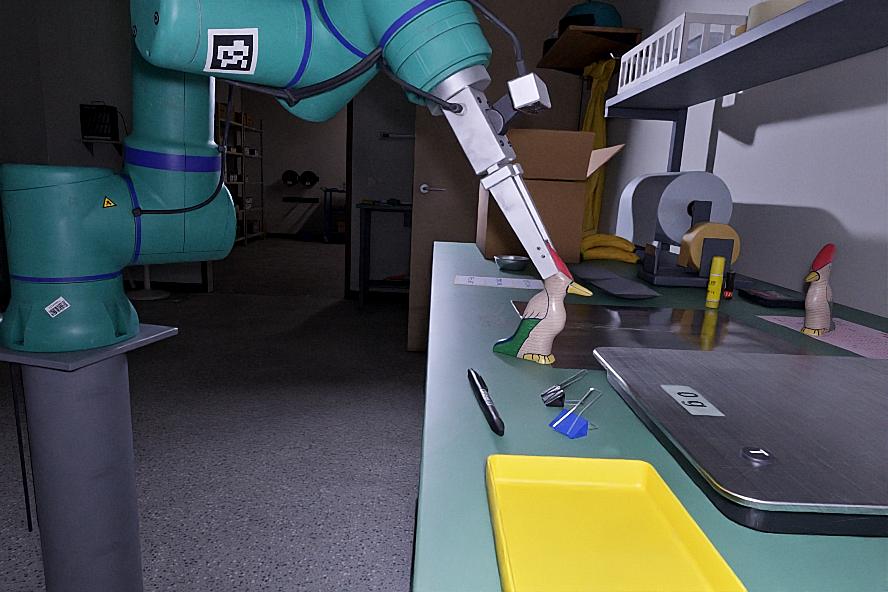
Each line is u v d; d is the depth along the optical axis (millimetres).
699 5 1788
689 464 360
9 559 1494
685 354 542
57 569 971
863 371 514
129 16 4497
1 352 861
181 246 997
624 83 1565
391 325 4131
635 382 455
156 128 932
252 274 5977
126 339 948
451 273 1164
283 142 9346
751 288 1118
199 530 1656
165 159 936
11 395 2555
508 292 983
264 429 2337
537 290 1016
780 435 365
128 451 1012
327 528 1695
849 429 380
